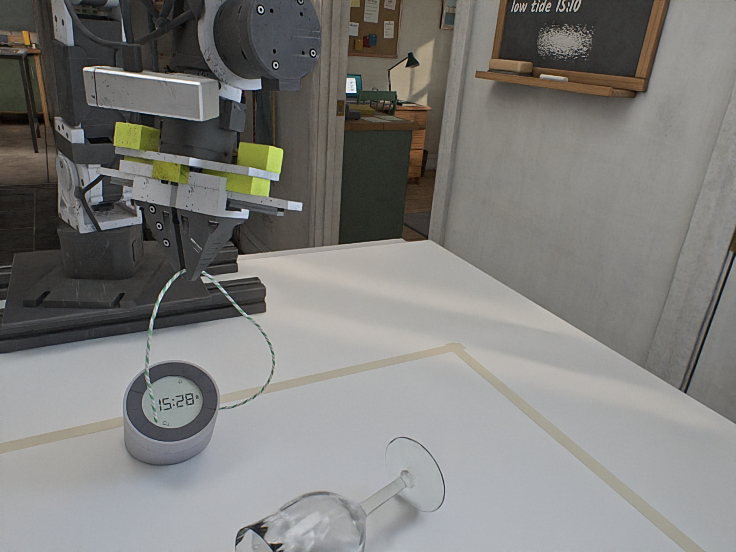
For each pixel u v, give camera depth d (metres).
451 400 0.621
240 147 0.444
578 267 1.176
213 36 0.391
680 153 0.951
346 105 2.680
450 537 0.448
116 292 0.682
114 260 0.704
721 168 0.879
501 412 0.607
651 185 1.006
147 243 0.840
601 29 1.044
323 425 0.565
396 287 0.895
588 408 0.626
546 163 1.216
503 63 1.205
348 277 0.918
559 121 1.170
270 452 0.523
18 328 0.638
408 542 0.440
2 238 3.358
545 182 1.226
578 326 1.197
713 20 0.878
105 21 0.593
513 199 1.320
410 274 0.950
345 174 2.725
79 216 0.667
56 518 0.438
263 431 0.550
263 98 2.538
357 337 0.736
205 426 0.478
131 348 0.671
